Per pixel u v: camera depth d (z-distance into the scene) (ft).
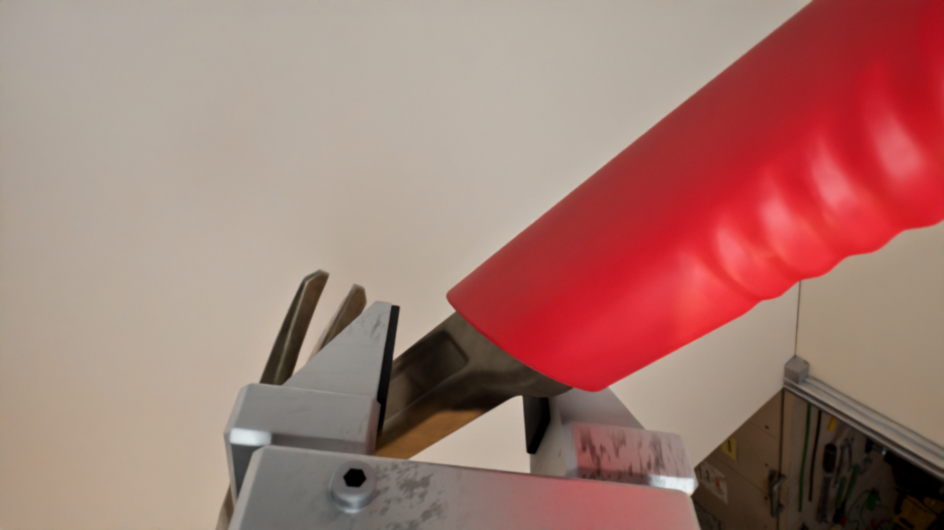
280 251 1.430
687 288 0.272
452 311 1.808
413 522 0.260
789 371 3.289
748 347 2.975
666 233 0.268
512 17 1.506
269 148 1.316
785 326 3.104
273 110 1.288
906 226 0.239
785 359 3.277
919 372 2.702
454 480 0.278
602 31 1.677
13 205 1.108
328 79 1.323
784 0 2.040
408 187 1.547
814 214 0.236
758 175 0.241
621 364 0.317
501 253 0.362
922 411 2.814
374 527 0.255
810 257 0.253
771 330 3.035
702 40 1.906
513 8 1.497
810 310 3.036
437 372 0.417
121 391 1.362
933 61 0.201
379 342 0.399
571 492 0.285
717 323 0.294
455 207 1.654
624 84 1.804
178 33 1.137
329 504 0.259
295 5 1.226
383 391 0.381
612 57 1.735
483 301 0.352
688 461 0.345
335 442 0.313
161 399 1.422
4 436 1.266
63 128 1.101
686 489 0.336
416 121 1.482
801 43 0.240
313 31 1.265
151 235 1.259
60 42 1.048
